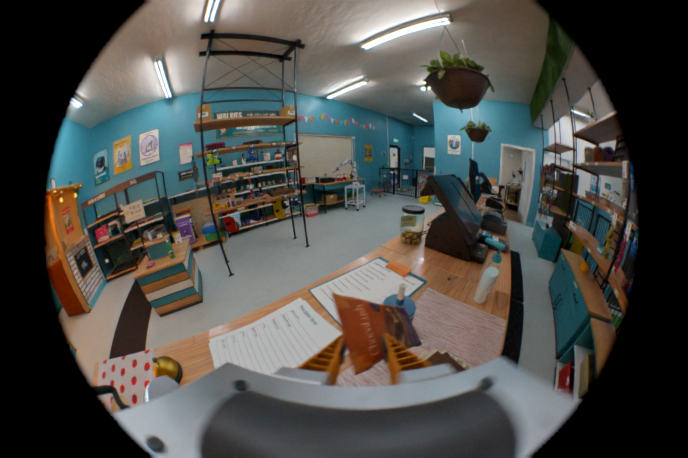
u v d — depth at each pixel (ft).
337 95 13.871
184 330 3.576
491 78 6.005
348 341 0.408
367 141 19.707
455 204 1.772
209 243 9.994
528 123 7.349
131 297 3.881
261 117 6.059
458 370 0.707
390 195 21.533
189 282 4.532
